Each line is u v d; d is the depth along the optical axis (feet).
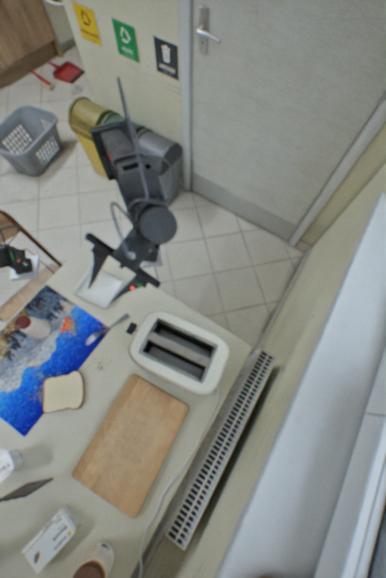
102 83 5.460
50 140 7.092
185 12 3.563
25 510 2.124
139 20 4.024
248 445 2.481
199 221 6.365
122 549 2.064
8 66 7.756
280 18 3.113
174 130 5.405
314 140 4.025
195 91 4.461
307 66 3.339
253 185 5.427
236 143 4.840
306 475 1.676
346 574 1.248
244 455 2.430
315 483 1.662
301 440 1.755
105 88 5.526
